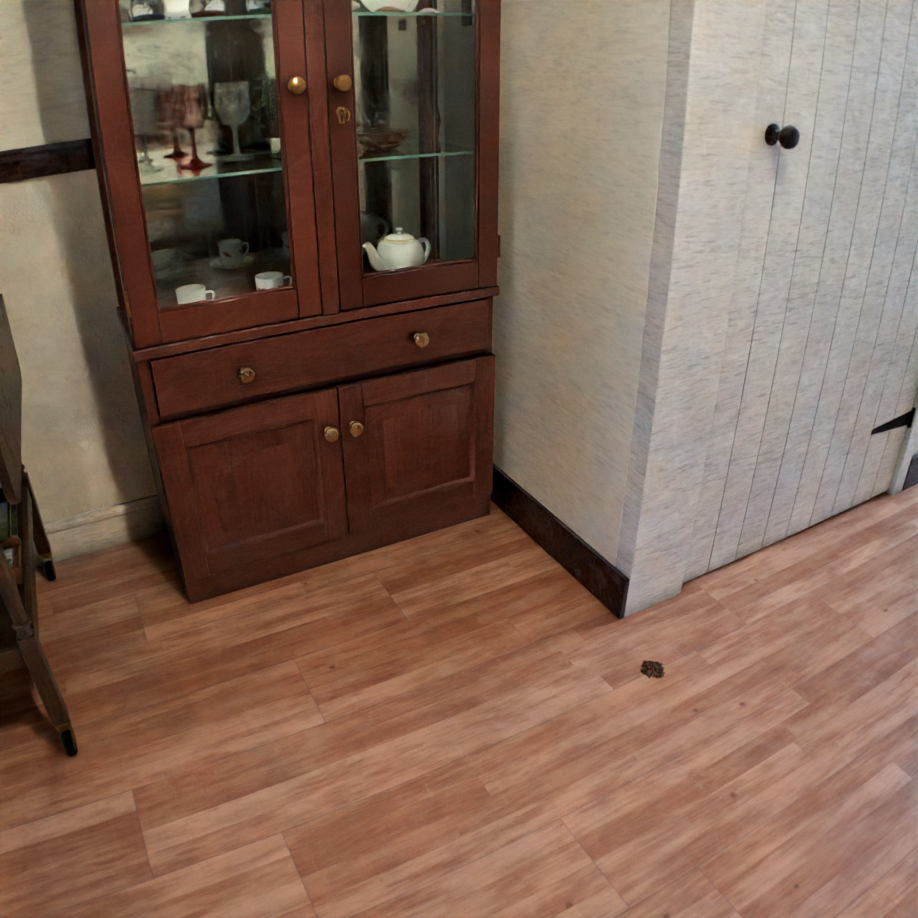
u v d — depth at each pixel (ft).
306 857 3.764
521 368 5.909
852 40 4.172
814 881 3.530
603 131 4.380
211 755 4.345
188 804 4.030
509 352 6.015
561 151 4.791
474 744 4.445
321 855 3.777
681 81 3.730
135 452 6.010
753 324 4.809
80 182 4.949
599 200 4.585
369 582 5.819
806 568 5.875
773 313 4.863
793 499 5.981
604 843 3.824
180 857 3.728
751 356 4.936
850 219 4.857
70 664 4.975
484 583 5.801
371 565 6.007
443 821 3.971
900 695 4.627
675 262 4.178
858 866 3.577
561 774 4.237
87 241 5.146
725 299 4.504
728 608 5.484
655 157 4.058
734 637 5.207
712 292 4.423
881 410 6.118
